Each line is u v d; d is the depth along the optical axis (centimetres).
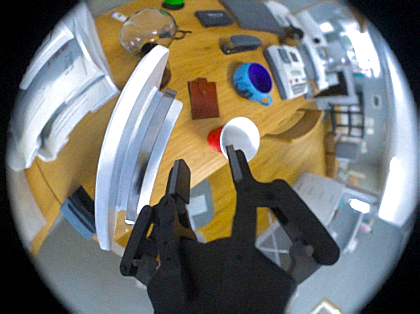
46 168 10.9
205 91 24.5
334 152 217.3
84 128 16.0
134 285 60.6
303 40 31.7
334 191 115.7
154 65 6.7
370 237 48.7
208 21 18.8
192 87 23.5
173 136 25.1
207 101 25.5
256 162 133.3
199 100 24.8
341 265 57.8
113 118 6.3
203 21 18.7
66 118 12.1
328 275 60.4
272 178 151.5
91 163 18.2
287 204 5.3
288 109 38.1
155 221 7.6
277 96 34.7
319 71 38.2
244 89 24.6
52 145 10.9
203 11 17.0
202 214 83.9
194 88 23.7
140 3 10.0
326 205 110.6
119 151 8.1
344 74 73.4
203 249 5.1
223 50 23.8
